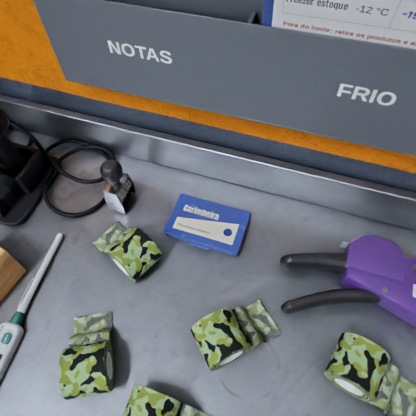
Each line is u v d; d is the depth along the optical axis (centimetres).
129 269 50.0
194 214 58.0
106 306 52.2
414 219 54.2
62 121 64.9
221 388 45.9
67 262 56.1
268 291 52.2
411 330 48.5
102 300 52.7
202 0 40.3
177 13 39.8
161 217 59.6
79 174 65.1
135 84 50.5
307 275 53.2
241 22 38.2
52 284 54.3
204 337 44.6
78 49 48.9
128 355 48.5
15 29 53.7
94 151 67.8
